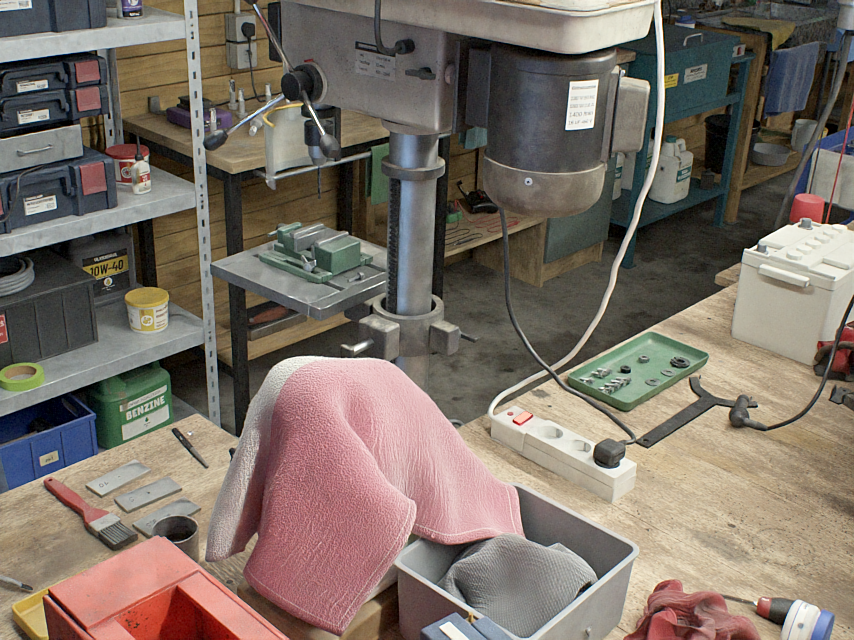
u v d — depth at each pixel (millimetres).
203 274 2898
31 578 1372
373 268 1713
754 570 1364
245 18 3212
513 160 1300
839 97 6732
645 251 4649
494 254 4375
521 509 1333
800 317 1867
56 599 815
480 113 1354
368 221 3875
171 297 3436
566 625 1137
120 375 3015
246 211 3543
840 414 1734
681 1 4992
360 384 1107
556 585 1155
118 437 2962
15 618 1291
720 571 1359
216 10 3197
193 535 1386
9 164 2438
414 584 1172
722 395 1777
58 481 1552
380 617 1215
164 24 2559
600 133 1301
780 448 1633
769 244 1931
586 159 1298
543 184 1295
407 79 1399
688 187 4732
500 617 1172
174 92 3186
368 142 3115
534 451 1566
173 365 3536
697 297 4221
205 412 3289
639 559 1375
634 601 1301
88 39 2431
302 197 3716
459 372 3584
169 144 2920
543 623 1147
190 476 1594
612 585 1196
